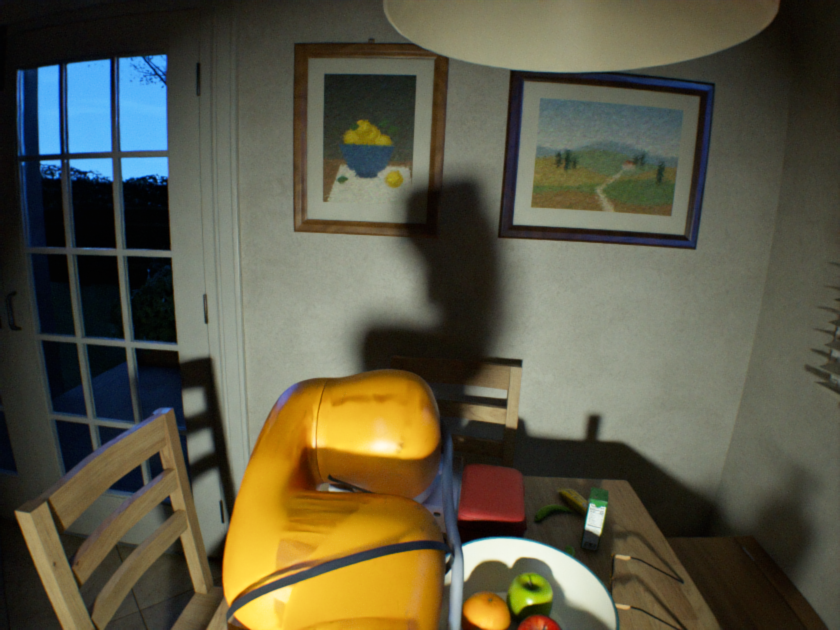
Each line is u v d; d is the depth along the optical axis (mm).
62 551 663
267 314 1516
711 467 1541
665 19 394
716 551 1270
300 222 1420
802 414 1183
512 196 1366
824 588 985
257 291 1501
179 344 1573
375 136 1358
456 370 1425
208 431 1637
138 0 1310
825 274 1125
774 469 1275
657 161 1320
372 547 226
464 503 909
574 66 474
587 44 454
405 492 323
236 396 1570
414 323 1491
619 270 1410
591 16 436
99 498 1750
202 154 1411
